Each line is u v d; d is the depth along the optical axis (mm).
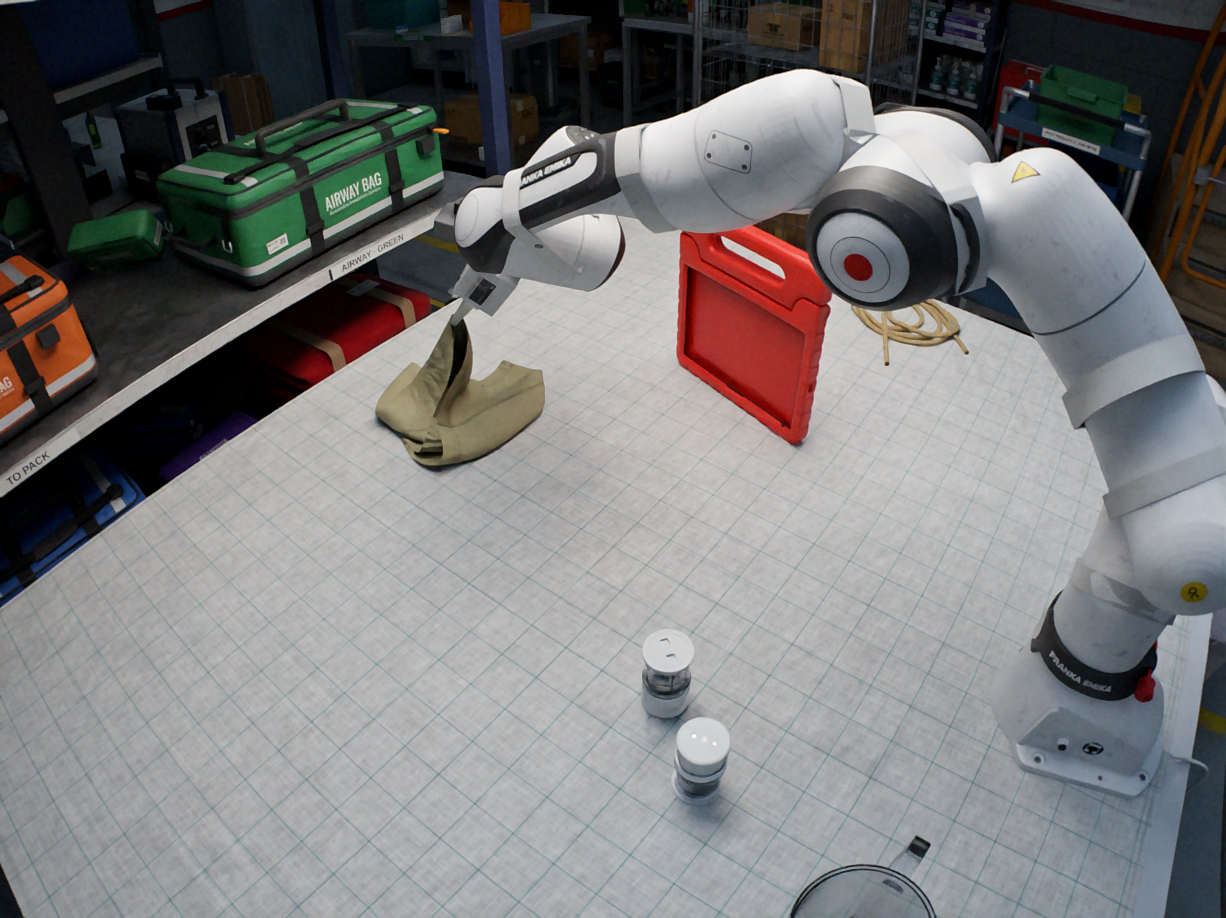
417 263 3287
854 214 466
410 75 5952
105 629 822
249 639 823
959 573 878
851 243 473
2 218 1350
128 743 705
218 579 891
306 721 745
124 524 963
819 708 752
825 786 685
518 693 777
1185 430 436
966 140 509
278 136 1315
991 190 458
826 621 836
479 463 1048
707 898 606
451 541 940
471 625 843
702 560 910
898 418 1105
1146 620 549
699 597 868
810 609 849
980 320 1321
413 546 934
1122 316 434
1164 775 644
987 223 460
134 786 666
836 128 513
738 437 1078
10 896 1228
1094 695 612
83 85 1216
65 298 934
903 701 751
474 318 1336
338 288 1716
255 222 1149
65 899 565
